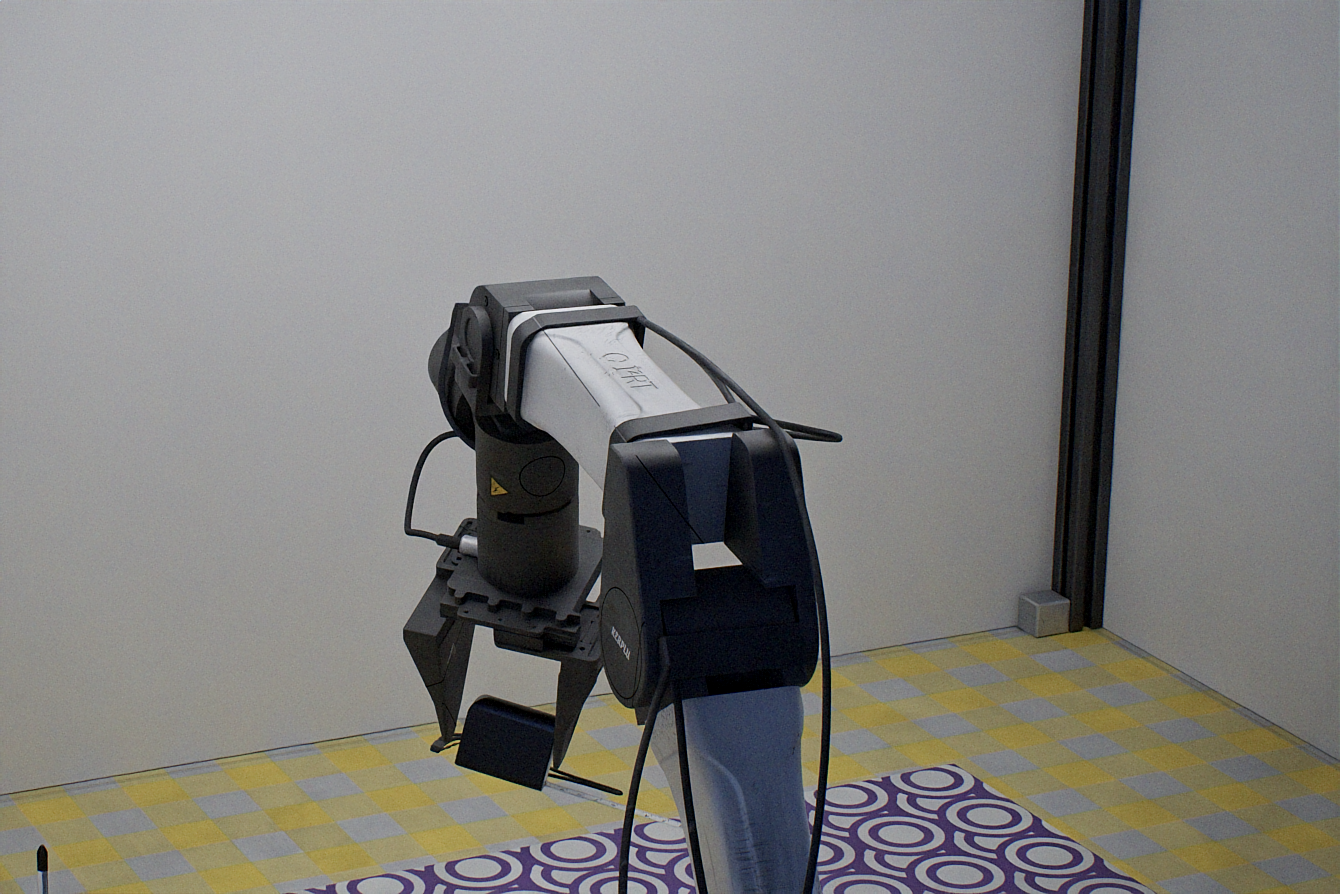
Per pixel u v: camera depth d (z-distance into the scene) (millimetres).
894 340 2549
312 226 2333
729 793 1628
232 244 2312
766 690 1647
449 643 1960
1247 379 2458
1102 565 2643
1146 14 2521
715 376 1734
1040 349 2605
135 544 2340
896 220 2523
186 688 2384
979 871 2228
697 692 1634
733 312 2486
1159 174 2528
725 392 1717
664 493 1643
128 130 2261
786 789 1636
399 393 2392
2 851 2260
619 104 2405
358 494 2400
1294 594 2436
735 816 1625
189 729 2393
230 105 2286
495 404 1865
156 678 2372
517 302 1833
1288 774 2388
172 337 2312
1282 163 2395
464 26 2341
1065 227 2585
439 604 1964
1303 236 2383
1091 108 2554
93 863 2242
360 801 2339
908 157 2513
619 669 1670
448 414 1935
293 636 2407
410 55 2330
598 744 2435
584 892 2196
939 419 2583
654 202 2436
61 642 2336
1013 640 2633
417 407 2401
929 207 2532
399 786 2363
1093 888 2204
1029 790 2360
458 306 1932
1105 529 2635
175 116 2272
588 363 1764
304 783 2368
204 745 2401
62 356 2283
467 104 2357
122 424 2313
